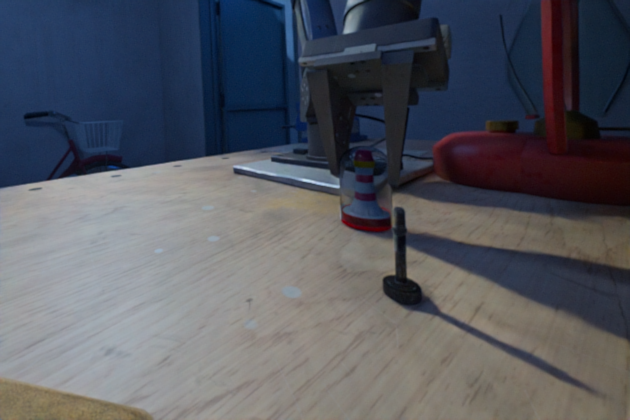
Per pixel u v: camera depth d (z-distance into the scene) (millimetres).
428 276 167
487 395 98
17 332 138
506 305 140
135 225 267
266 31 2590
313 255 197
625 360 108
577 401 95
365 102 267
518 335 122
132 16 2574
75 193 395
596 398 95
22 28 2103
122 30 2521
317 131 432
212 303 152
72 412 68
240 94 2358
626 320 127
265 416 95
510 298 145
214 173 483
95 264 199
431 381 104
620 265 169
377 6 238
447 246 201
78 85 2315
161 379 110
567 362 109
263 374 110
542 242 200
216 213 289
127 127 2541
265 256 199
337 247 207
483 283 158
